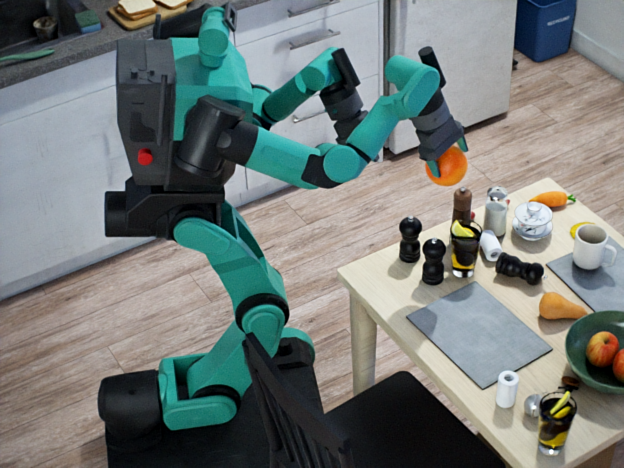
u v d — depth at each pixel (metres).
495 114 4.505
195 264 3.926
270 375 2.337
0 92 3.289
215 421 3.033
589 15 4.827
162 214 2.591
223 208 2.778
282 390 2.299
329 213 4.122
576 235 2.684
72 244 3.766
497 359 2.505
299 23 3.763
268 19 3.683
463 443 2.685
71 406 3.419
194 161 2.250
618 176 4.242
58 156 3.536
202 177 2.274
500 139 4.455
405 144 4.318
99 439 3.312
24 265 3.703
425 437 2.706
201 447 3.065
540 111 4.605
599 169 4.281
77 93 3.444
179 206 2.619
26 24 3.706
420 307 2.656
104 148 3.618
